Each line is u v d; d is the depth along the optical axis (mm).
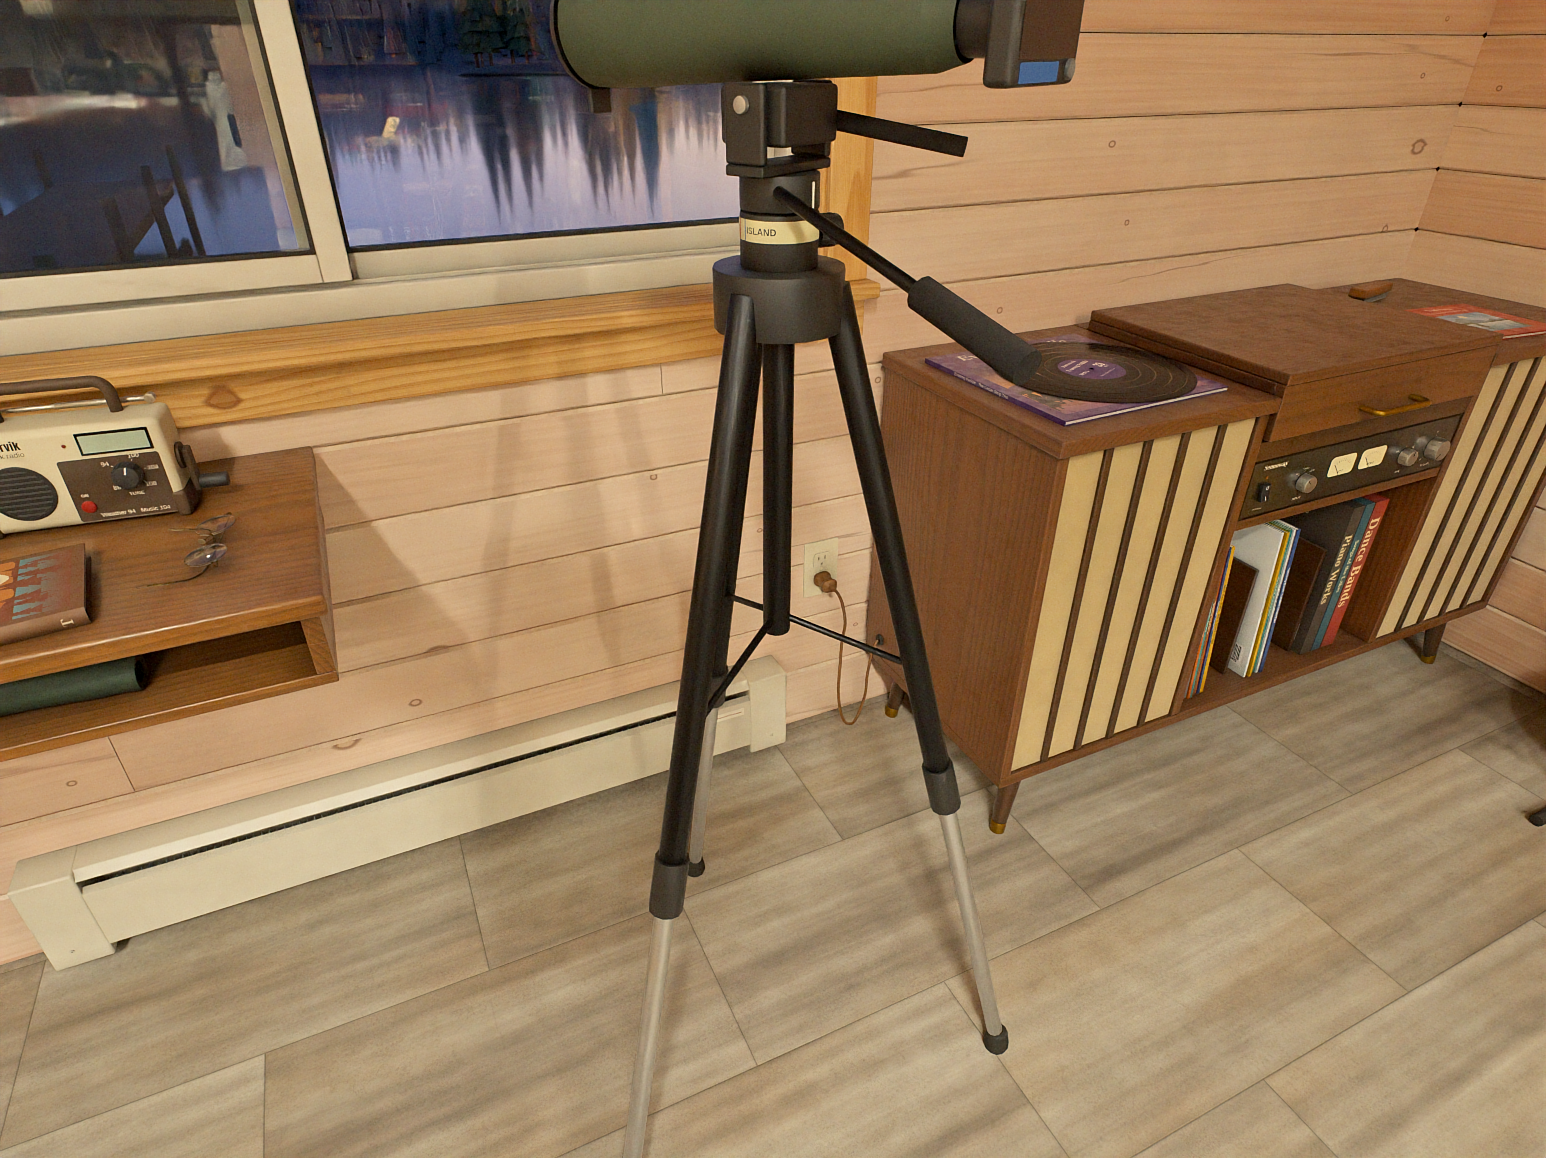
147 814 1336
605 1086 1196
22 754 825
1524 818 1610
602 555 1460
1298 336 1438
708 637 792
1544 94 1692
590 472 1382
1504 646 1963
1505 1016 1282
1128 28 1417
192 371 1055
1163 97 1505
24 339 1062
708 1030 1264
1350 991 1316
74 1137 1141
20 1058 1230
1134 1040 1251
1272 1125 1152
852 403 776
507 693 1507
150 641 815
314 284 1178
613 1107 1173
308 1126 1152
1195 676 1607
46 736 831
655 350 1319
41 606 812
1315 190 1757
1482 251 1839
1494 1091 1190
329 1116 1163
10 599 822
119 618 827
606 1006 1296
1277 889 1475
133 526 986
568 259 1321
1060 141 1461
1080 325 1619
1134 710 1540
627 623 1544
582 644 1525
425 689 1437
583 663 1544
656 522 1474
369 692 1397
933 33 562
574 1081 1202
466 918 1427
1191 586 1438
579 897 1462
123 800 1310
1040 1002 1301
